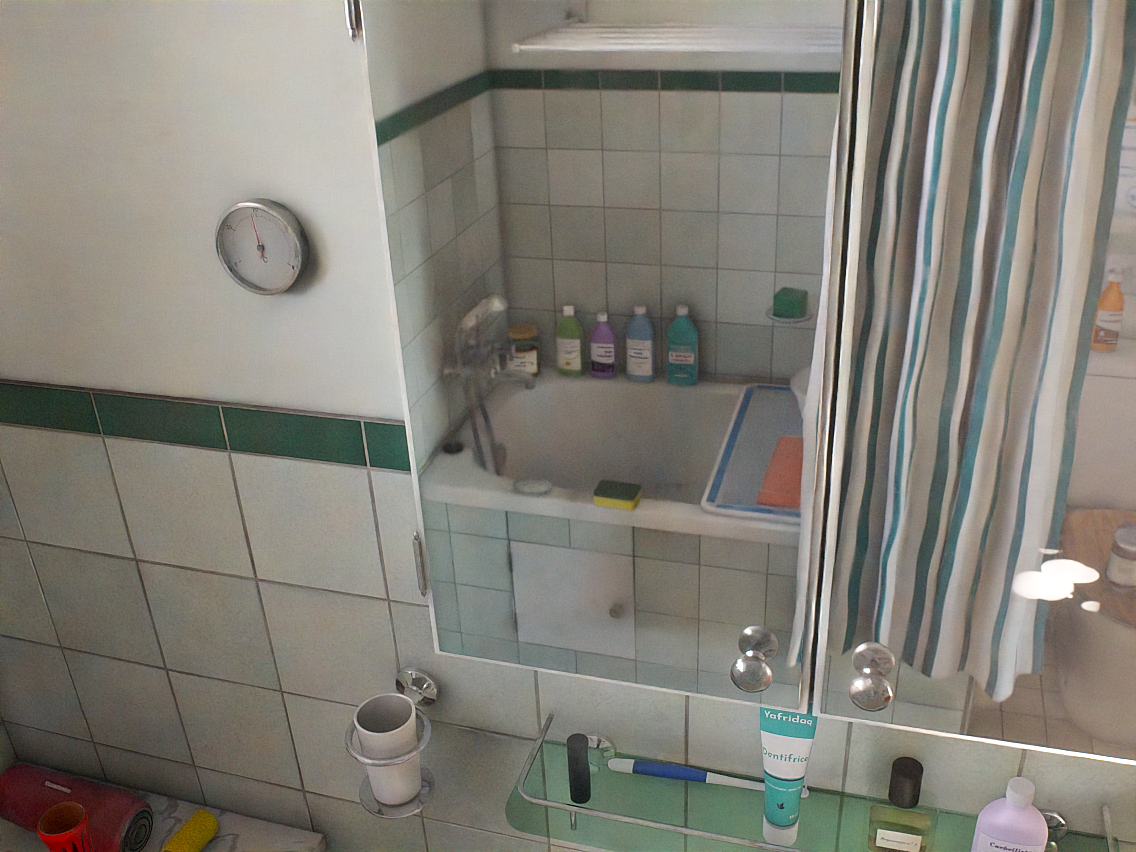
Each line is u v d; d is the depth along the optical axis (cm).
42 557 119.0
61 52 89.8
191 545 110.9
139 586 116.2
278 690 117.4
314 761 120.9
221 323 97.8
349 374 96.1
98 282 99.8
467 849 120.1
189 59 86.6
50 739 134.8
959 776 95.7
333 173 87.5
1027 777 93.6
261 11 82.9
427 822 119.9
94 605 120.0
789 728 88.8
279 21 82.9
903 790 87.7
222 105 87.7
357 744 117.4
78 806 97.7
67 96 91.6
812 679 81.1
